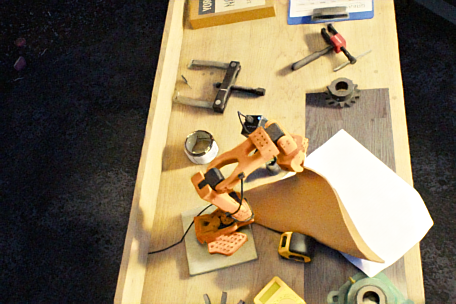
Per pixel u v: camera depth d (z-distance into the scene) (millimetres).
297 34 1324
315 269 1014
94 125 2524
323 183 996
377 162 1093
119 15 2880
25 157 2530
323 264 1015
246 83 1285
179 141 1247
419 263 972
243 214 977
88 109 2586
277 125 866
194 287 1056
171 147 1244
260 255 1056
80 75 2720
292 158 917
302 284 1006
